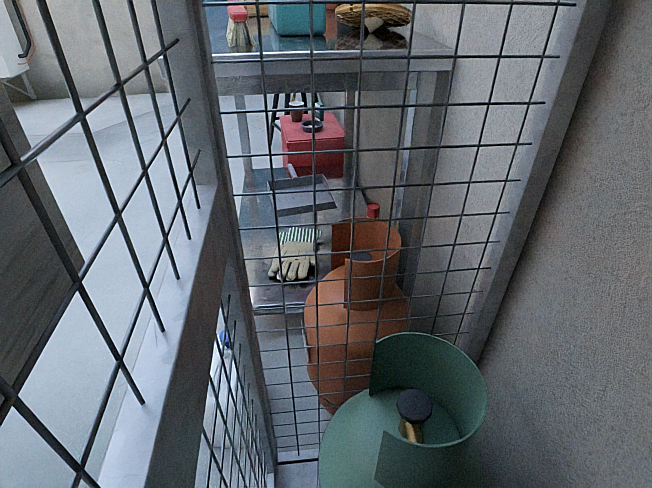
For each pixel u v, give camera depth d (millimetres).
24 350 130
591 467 441
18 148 134
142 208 1875
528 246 545
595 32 374
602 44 387
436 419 534
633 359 377
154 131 2744
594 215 419
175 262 293
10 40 2986
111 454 177
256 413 673
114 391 1067
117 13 3146
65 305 136
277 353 1177
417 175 880
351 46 721
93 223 1769
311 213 1474
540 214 513
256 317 1297
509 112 567
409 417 464
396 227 980
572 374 469
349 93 1598
